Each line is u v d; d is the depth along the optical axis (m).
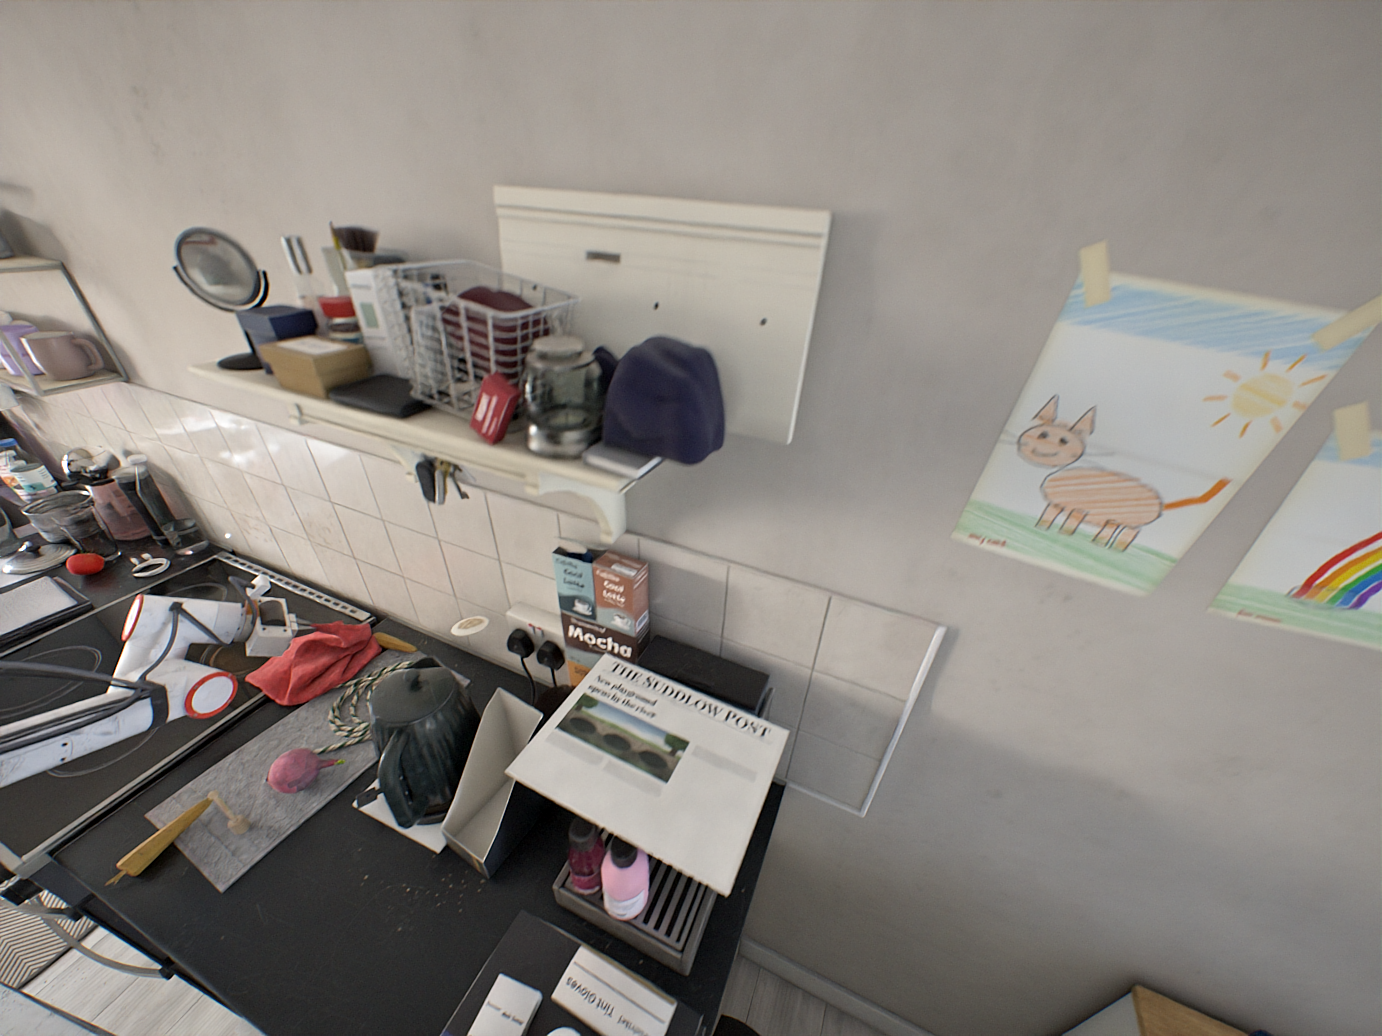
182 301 0.971
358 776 0.930
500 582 1.010
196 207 0.829
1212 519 0.495
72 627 1.161
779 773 0.964
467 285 0.699
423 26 0.553
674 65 0.483
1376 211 0.364
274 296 0.863
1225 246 0.401
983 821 0.826
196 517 1.438
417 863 0.819
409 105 0.604
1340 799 0.582
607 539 0.777
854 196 0.479
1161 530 0.517
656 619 0.881
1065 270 0.446
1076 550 0.559
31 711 0.983
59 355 1.116
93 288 1.070
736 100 0.477
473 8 0.525
